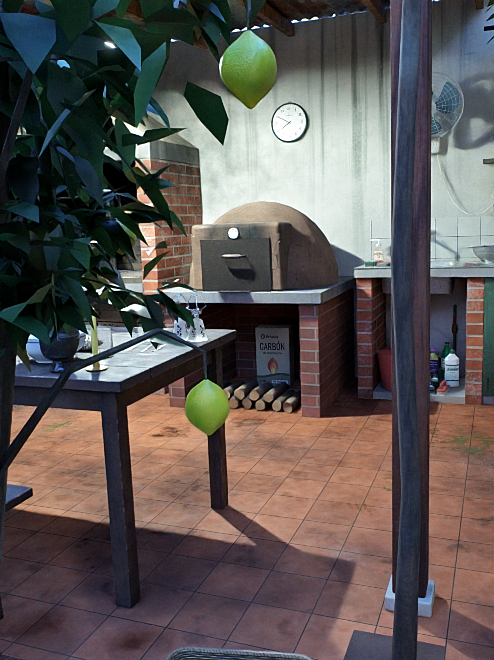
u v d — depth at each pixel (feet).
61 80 2.101
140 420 13.224
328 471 10.162
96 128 1.959
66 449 11.647
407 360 5.180
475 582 6.941
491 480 9.580
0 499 2.957
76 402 6.585
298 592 6.882
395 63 5.677
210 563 7.539
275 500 9.178
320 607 6.600
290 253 13.079
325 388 13.242
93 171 2.681
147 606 6.733
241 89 2.004
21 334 2.599
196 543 8.026
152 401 14.627
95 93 2.218
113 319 17.277
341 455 10.829
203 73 16.243
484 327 13.059
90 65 2.053
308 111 15.464
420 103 5.658
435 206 14.789
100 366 6.607
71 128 2.136
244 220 13.437
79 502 9.364
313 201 15.779
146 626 6.397
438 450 10.888
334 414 13.125
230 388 13.976
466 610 6.456
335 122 15.280
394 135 5.779
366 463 10.433
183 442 11.782
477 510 8.627
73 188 3.061
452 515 8.511
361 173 15.259
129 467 6.592
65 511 9.082
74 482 10.112
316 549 7.767
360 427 12.244
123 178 17.021
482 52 13.928
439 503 8.881
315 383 12.826
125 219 3.068
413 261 5.900
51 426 13.050
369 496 9.190
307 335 12.721
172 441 11.859
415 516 5.338
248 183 16.296
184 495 9.467
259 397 13.626
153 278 14.730
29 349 6.870
